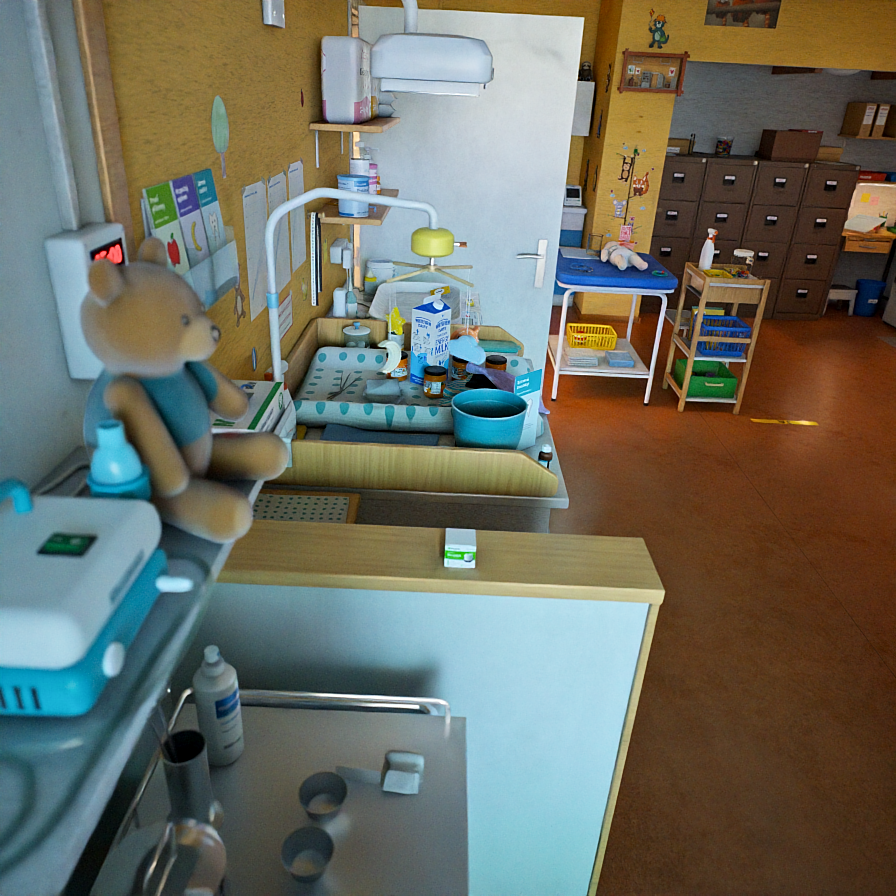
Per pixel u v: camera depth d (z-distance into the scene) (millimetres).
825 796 2040
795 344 5884
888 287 6969
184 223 1209
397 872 881
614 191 5786
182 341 704
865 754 2179
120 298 671
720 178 6029
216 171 1412
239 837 913
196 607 663
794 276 6371
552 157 3203
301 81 2138
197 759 861
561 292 6509
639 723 2247
